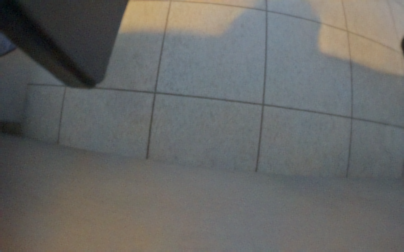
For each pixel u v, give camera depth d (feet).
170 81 1.343
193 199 0.533
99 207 0.375
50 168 0.593
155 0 1.388
